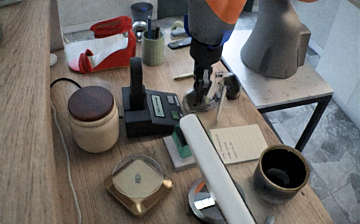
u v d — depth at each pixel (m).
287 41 0.930
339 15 1.719
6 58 0.326
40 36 0.367
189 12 0.574
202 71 0.636
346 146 1.674
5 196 0.191
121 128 0.703
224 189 0.265
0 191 0.194
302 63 1.066
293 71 1.010
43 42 0.356
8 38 0.362
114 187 0.549
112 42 0.988
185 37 0.981
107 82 0.827
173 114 0.708
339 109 1.944
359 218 1.275
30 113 0.261
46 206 0.192
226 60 1.052
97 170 0.607
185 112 0.761
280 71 0.984
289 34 0.914
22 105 0.267
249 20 2.860
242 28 2.707
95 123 0.564
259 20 0.958
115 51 0.836
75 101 0.585
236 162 0.646
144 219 0.533
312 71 1.057
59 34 0.900
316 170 1.527
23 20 0.403
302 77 1.019
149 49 0.855
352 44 1.669
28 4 0.449
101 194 0.564
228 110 0.778
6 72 0.305
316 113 1.058
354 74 1.706
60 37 0.909
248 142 0.689
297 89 0.962
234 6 0.519
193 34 0.589
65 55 0.915
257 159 0.658
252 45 1.008
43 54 0.335
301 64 1.066
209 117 0.754
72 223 0.506
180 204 0.564
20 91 0.282
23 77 0.300
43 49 0.343
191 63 0.925
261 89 0.944
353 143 1.696
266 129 0.736
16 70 0.309
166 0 2.608
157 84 0.836
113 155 0.641
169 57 0.941
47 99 0.290
